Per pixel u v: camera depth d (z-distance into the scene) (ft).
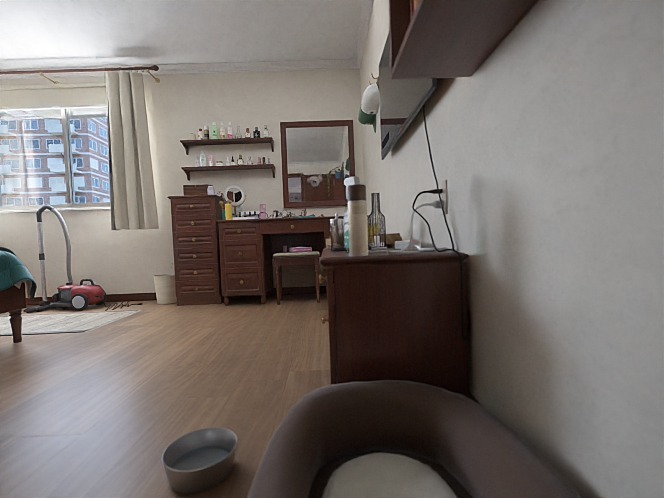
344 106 11.115
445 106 3.618
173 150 11.070
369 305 3.114
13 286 6.489
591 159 1.678
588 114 1.686
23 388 4.373
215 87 11.015
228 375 4.560
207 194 10.450
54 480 2.598
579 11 1.717
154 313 9.001
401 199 5.847
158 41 9.570
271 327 7.054
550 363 2.052
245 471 2.624
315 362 4.926
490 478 1.888
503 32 2.340
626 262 1.504
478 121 2.872
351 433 2.640
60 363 5.291
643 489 1.461
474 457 2.071
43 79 10.906
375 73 8.046
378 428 2.665
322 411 2.553
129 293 11.229
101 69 10.317
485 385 2.929
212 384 4.285
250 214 10.002
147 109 11.003
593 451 1.736
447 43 2.449
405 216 5.605
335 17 8.830
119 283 11.210
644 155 1.400
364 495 2.070
